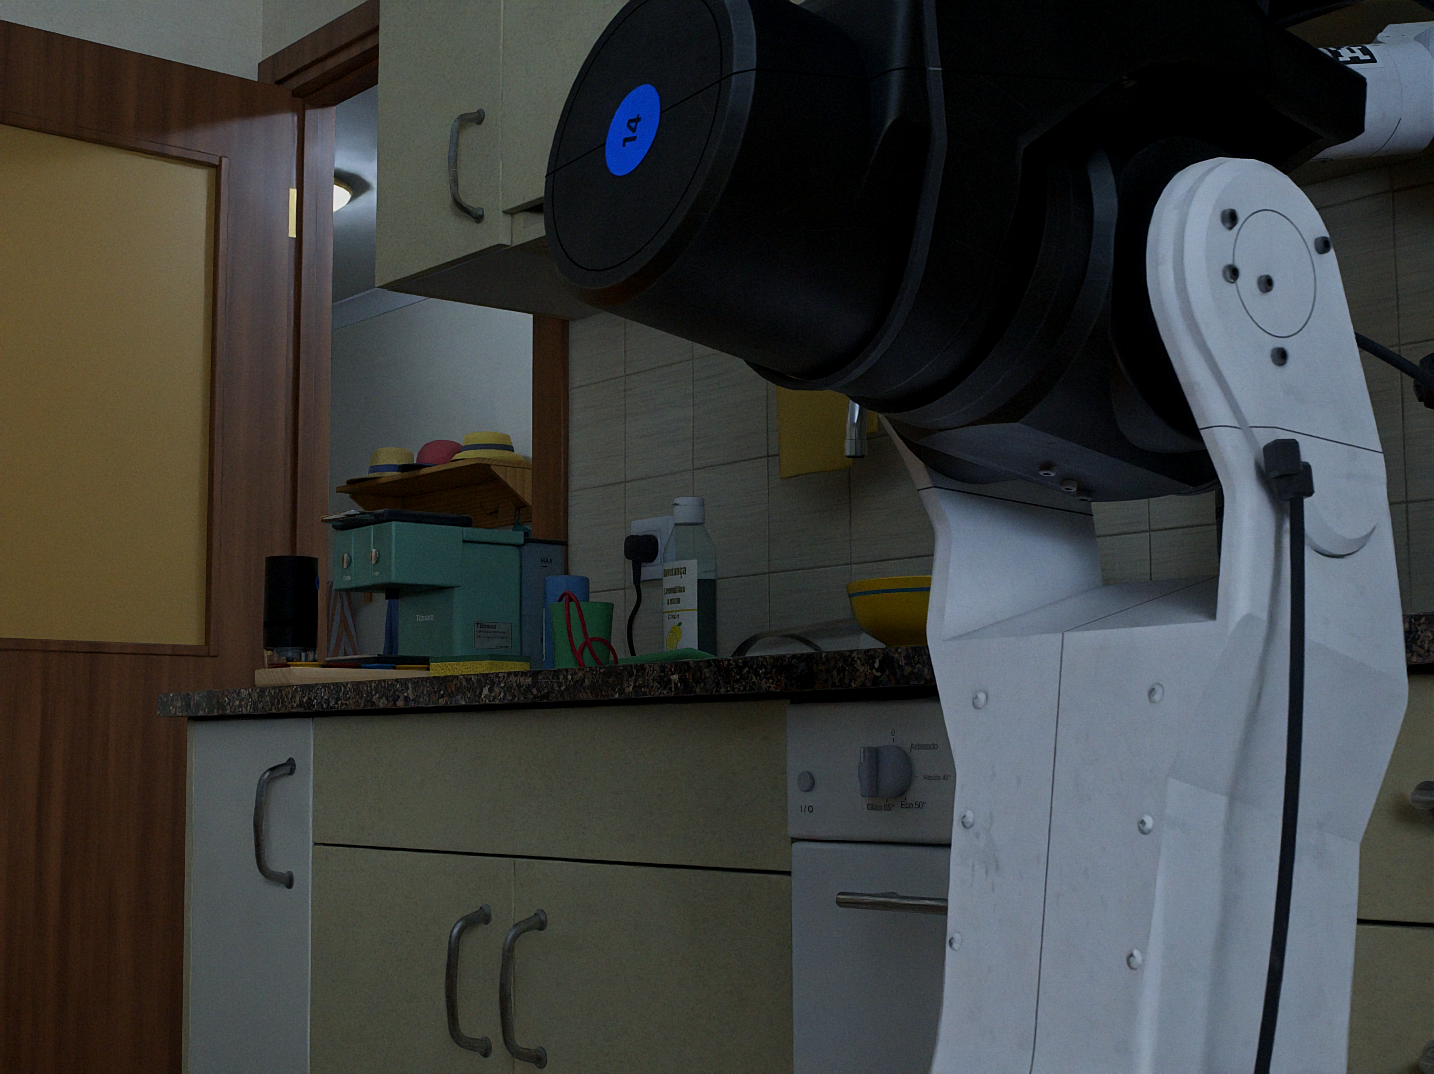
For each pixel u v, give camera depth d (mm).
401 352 6926
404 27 2683
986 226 636
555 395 2907
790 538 2518
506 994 1844
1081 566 827
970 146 624
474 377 6559
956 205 628
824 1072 1564
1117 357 668
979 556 793
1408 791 1205
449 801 2016
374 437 7029
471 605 2548
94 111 3351
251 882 2329
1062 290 657
